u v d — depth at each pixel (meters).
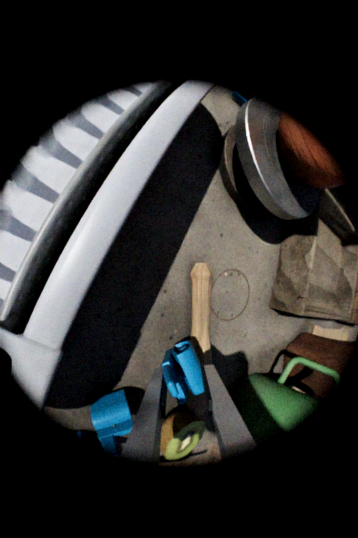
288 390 0.196
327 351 0.236
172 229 0.171
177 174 0.169
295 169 0.142
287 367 0.223
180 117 0.089
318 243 0.294
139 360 0.166
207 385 0.097
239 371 0.233
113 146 0.089
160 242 0.166
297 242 0.229
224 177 0.189
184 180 0.173
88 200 0.096
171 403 0.187
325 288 0.322
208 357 0.171
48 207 0.092
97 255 0.076
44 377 0.067
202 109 0.176
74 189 0.078
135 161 0.081
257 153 0.139
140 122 0.102
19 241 0.086
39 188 0.088
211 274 0.169
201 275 0.166
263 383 0.218
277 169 0.152
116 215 0.079
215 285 0.201
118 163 0.079
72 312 0.073
